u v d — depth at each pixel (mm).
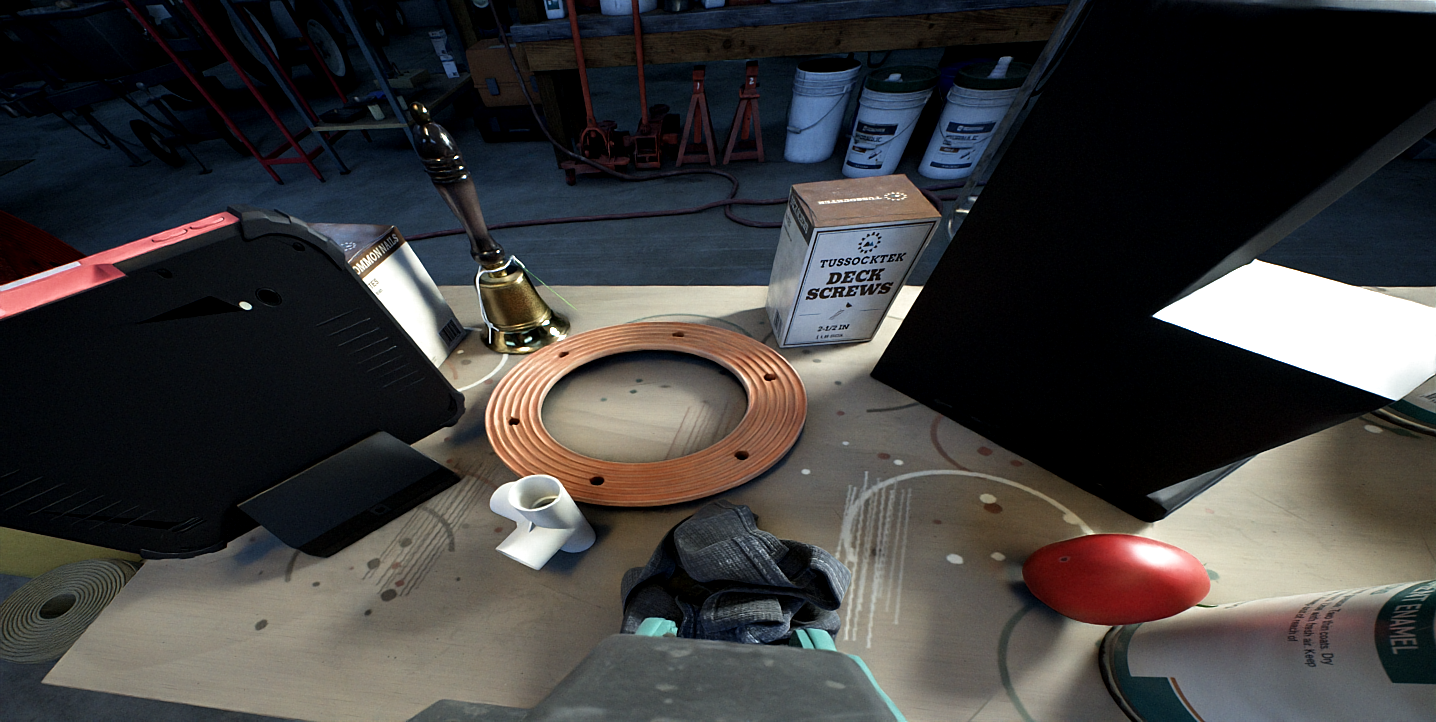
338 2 1834
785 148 2182
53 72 3989
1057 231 195
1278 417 183
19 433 167
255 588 275
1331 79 126
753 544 193
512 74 2322
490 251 316
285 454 242
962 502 272
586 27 1782
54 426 172
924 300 263
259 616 264
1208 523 253
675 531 224
